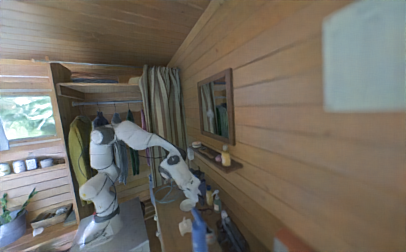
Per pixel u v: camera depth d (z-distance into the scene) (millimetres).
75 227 1247
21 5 643
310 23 366
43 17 731
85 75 1182
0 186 1243
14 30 820
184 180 652
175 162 622
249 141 622
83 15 738
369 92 286
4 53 1093
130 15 765
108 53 1242
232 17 628
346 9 302
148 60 1495
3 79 1214
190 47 1094
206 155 838
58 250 1454
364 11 280
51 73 959
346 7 304
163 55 1381
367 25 278
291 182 467
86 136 1280
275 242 480
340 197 351
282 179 496
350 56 306
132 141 686
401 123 257
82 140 1130
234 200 786
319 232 405
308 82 386
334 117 344
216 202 800
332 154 356
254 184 627
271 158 526
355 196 326
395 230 278
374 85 279
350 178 330
